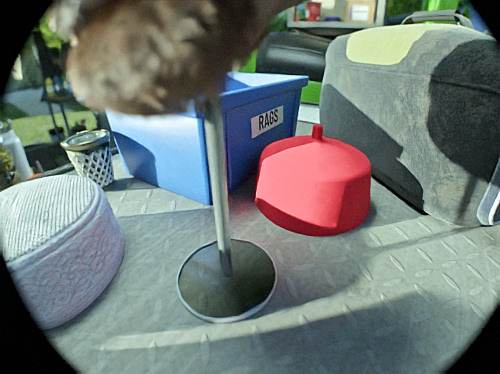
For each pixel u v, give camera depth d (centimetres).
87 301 21.0
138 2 7.7
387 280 24.7
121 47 7.8
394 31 35.5
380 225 33.1
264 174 33.6
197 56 8.2
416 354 17.4
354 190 30.1
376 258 27.6
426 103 30.7
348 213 30.8
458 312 20.3
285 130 53.8
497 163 24.6
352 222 31.8
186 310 21.6
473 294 21.9
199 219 34.1
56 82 251.5
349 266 26.6
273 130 48.0
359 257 27.8
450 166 28.9
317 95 146.4
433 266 26.0
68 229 19.6
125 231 31.3
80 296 20.2
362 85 43.9
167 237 30.6
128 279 24.4
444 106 28.2
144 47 7.7
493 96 22.7
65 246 18.9
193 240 30.2
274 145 36.7
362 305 22.1
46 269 17.2
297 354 18.2
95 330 19.0
